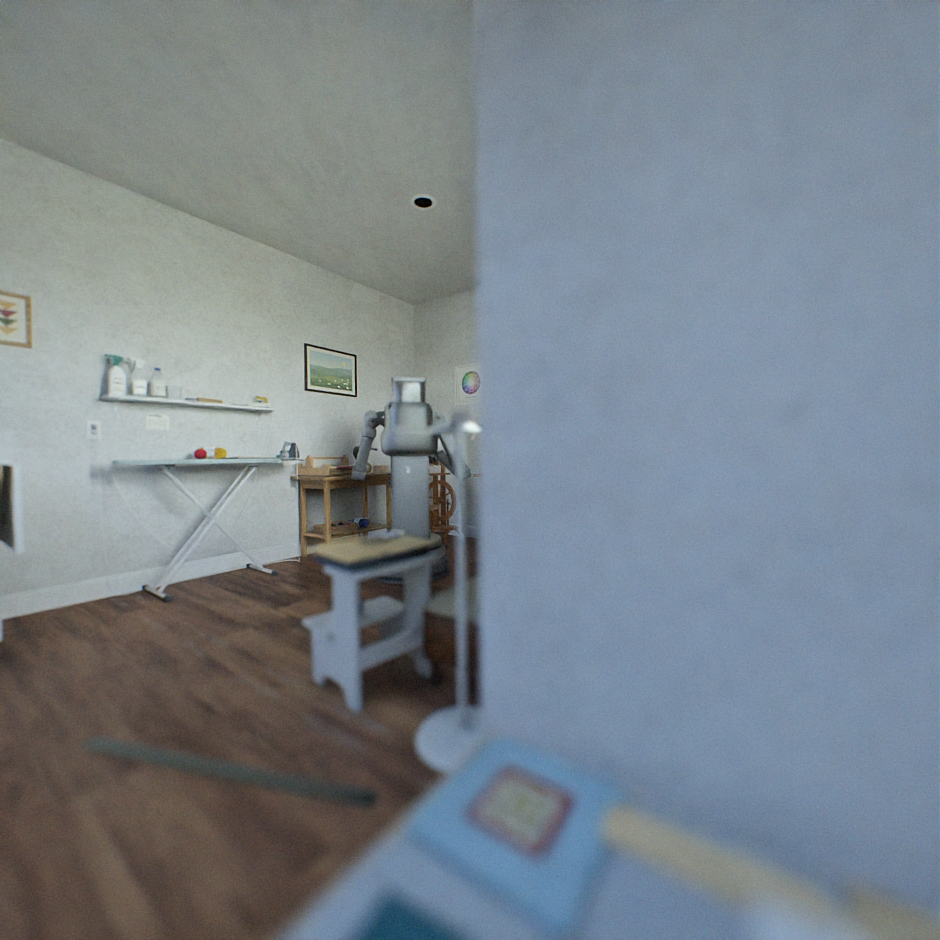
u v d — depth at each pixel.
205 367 3.234
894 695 0.634
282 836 0.995
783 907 0.561
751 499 0.736
